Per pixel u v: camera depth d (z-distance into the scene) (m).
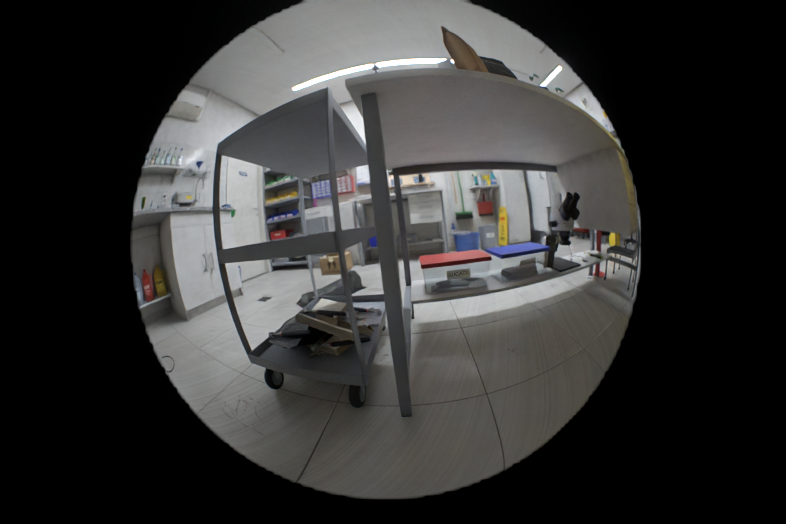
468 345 0.712
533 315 0.768
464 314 0.992
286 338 0.553
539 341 0.561
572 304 0.690
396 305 0.365
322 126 0.490
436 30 1.171
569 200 0.625
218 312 1.175
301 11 0.507
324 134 0.546
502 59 1.462
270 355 0.538
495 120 0.441
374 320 0.811
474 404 0.391
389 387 0.545
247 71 1.254
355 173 3.041
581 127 0.288
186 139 1.071
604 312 0.433
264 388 0.486
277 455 0.182
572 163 0.660
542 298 0.900
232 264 1.579
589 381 0.171
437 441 0.286
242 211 2.451
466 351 0.672
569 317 0.602
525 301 0.940
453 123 0.491
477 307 1.038
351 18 0.920
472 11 0.536
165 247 0.857
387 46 1.563
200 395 0.260
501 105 0.350
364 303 1.019
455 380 0.524
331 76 2.046
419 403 0.451
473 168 0.928
